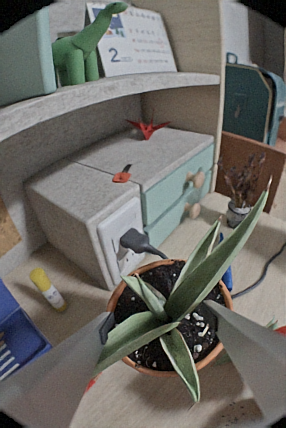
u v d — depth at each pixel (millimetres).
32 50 105
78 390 54
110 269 279
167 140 382
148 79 186
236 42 787
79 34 149
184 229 410
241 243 111
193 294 140
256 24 966
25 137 278
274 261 334
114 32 222
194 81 254
